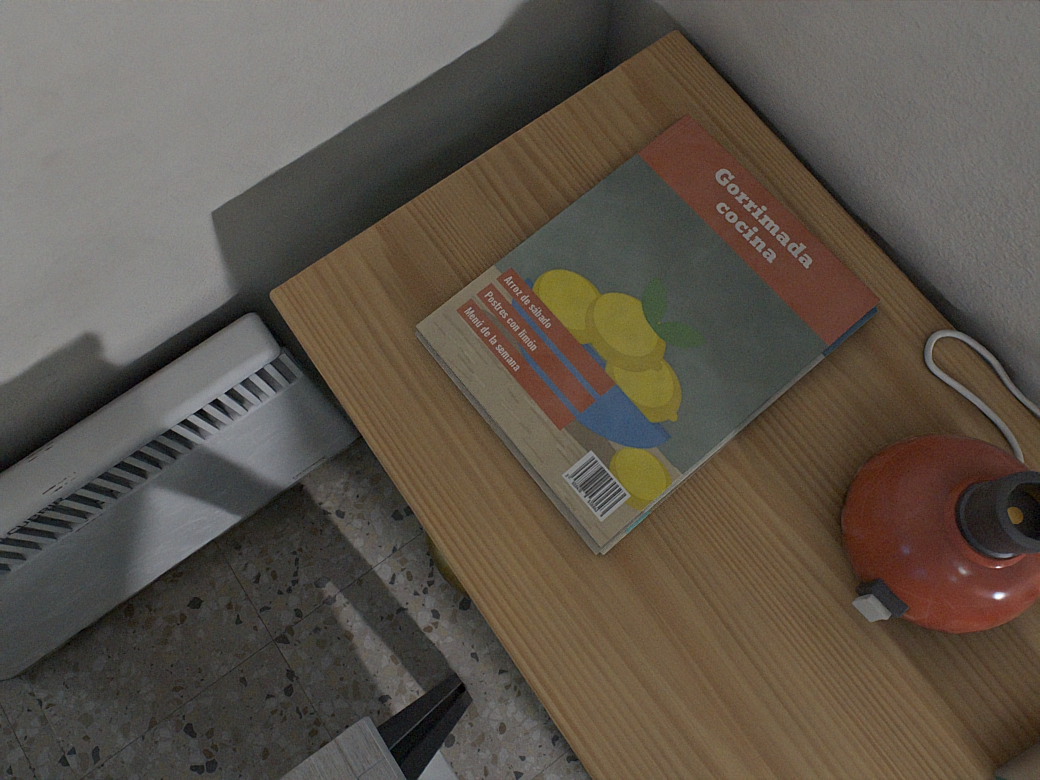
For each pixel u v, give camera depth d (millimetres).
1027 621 607
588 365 655
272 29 609
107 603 1161
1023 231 576
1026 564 535
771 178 714
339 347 679
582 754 588
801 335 658
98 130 586
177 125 628
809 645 605
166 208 696
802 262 675
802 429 651
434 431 657
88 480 825
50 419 848
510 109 912
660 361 654
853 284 669
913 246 684
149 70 571
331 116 732
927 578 545
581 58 917
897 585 564
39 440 867
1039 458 640
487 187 718
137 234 700
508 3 757
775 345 656
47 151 573
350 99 729
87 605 1118
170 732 1375
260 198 765
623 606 616
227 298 869
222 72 613
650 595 618
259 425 980
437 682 1388
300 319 687
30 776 1361
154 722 1380
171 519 1051
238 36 595
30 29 493
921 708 592
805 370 655
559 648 609
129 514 956
